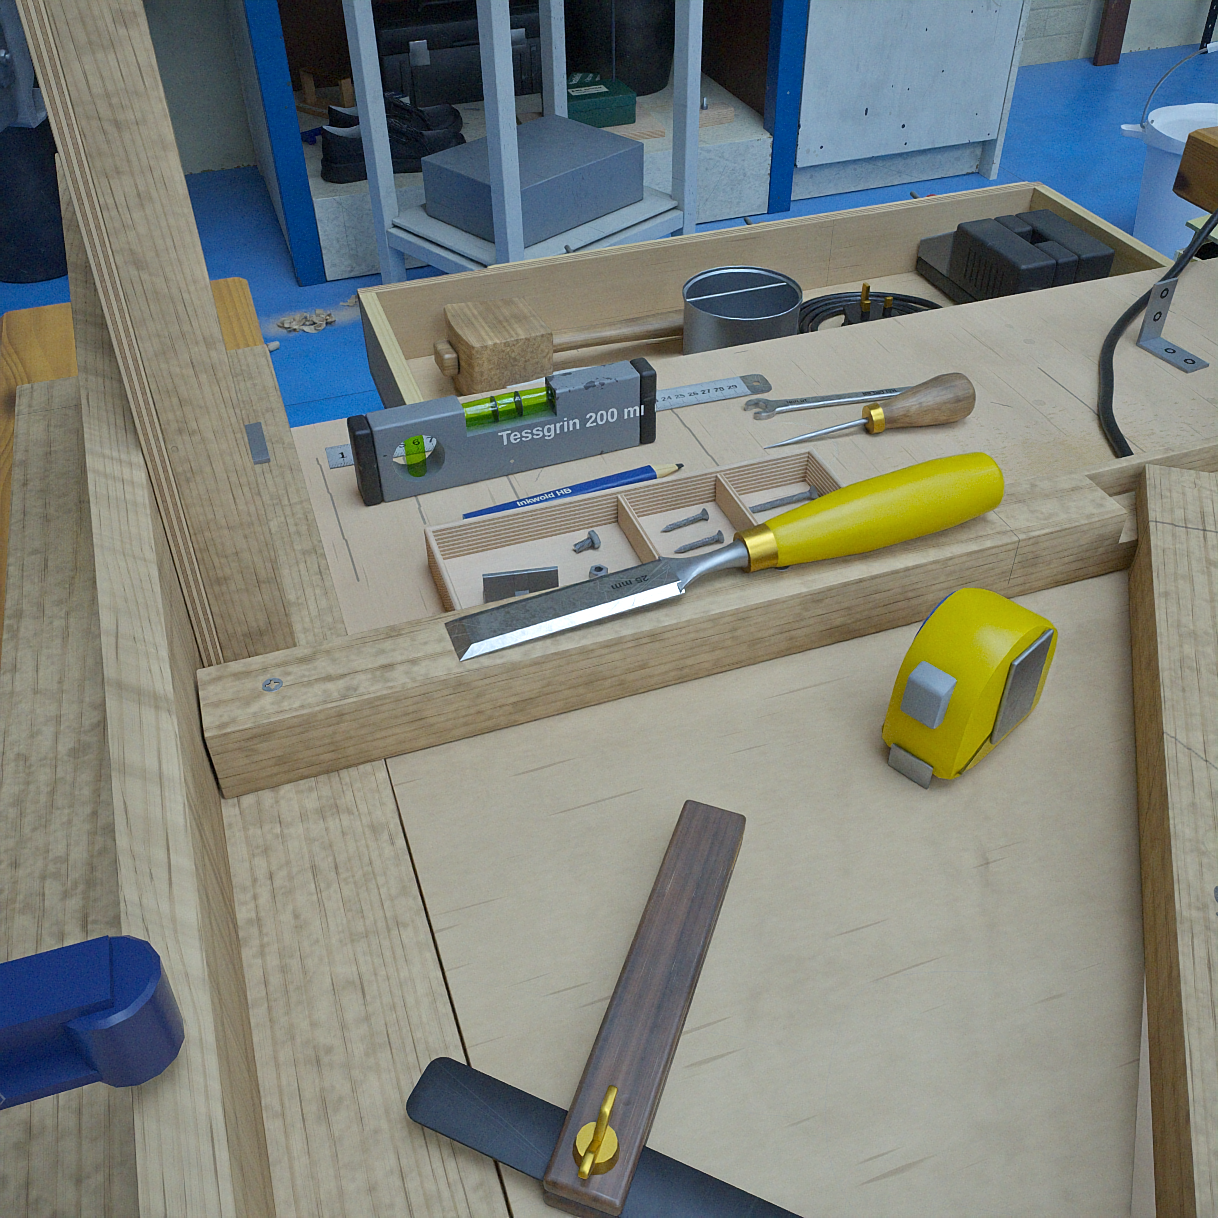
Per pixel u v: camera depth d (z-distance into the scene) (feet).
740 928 1.400
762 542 1.672
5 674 1.743
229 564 1.692
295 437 2.701
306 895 1.440
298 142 7.291
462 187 6.552
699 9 6.375
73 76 1.397
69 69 1.393
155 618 1.397
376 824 1.522
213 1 8.750
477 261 6.536
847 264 3.861
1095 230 3.696
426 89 8.753
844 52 8.114
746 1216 1.128
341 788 1.569
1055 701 1.679
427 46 8.565
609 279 3.607
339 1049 1.287
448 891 1.444
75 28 1.379
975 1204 1.158
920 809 1.533
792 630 1.724
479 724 1.627
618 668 1.651
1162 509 1.820
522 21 8.706
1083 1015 1.310
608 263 3.574
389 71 8.577
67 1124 1.227
